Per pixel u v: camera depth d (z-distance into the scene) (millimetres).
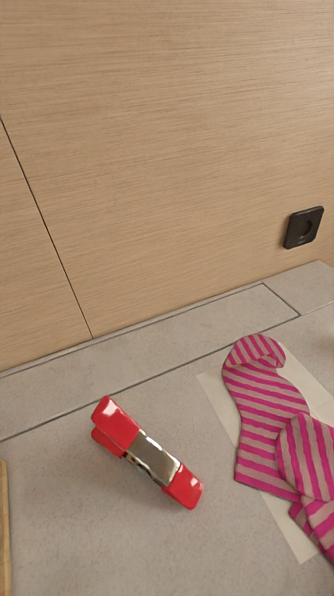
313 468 322
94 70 287
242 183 448
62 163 326
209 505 307
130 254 441
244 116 383
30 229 355
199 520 297
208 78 336
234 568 267
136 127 335
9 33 248
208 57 323
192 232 466
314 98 411
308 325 502
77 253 402
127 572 270
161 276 496
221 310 549
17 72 265
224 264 545
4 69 260
